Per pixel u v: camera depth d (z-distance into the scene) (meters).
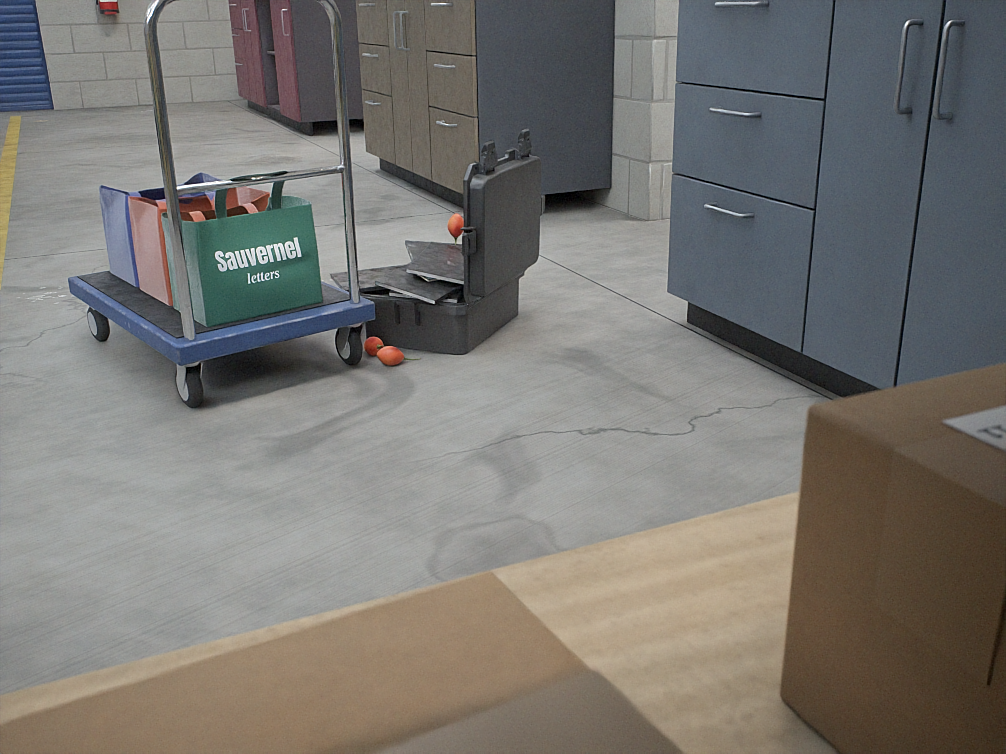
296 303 2.278
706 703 0.403
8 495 1.801
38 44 8.269
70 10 8.182
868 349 1.968
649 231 3.707
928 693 0.326
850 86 1.899
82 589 1.508
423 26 4.063
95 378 2.357
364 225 3.895
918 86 1.751
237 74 8.198
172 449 1.974
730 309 2.369
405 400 2.193
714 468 1.852
